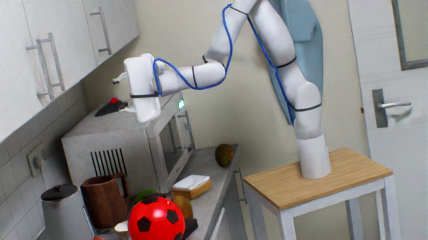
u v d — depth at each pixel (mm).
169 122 2803
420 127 2879
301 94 2397
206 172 2850
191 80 2290
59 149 2836
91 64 2428
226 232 2619
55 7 2183
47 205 2227
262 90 3066
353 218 2761
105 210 2407
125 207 2459
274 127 3106
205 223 2378
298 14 2859
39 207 2585
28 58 1951
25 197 2488
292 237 2357
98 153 2676
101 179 2489
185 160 2945
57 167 2792
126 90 3156
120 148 2653
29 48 1939
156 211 2089
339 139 3079
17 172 2457
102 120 2820
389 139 2909
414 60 2842
